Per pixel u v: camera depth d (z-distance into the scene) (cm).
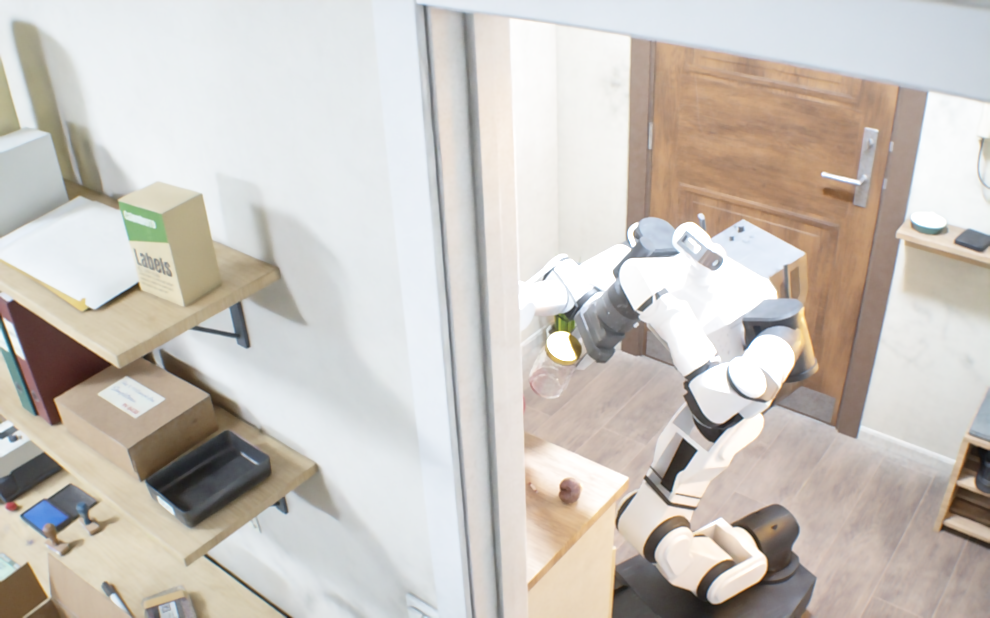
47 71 139.1
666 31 67.3
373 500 131.7
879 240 292.6
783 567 258.9
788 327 174.6
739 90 303.0
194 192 109.5
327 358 122.0
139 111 125.4
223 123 113.0
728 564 242.9
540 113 349.1
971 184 265.5
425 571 131.6
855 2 57.1
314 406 130.2
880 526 295.0
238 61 105.3
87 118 136.9
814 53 60.6
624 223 361.7
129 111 127.3
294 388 131.6
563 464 202.6
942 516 286.0
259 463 137.0
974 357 289.5
